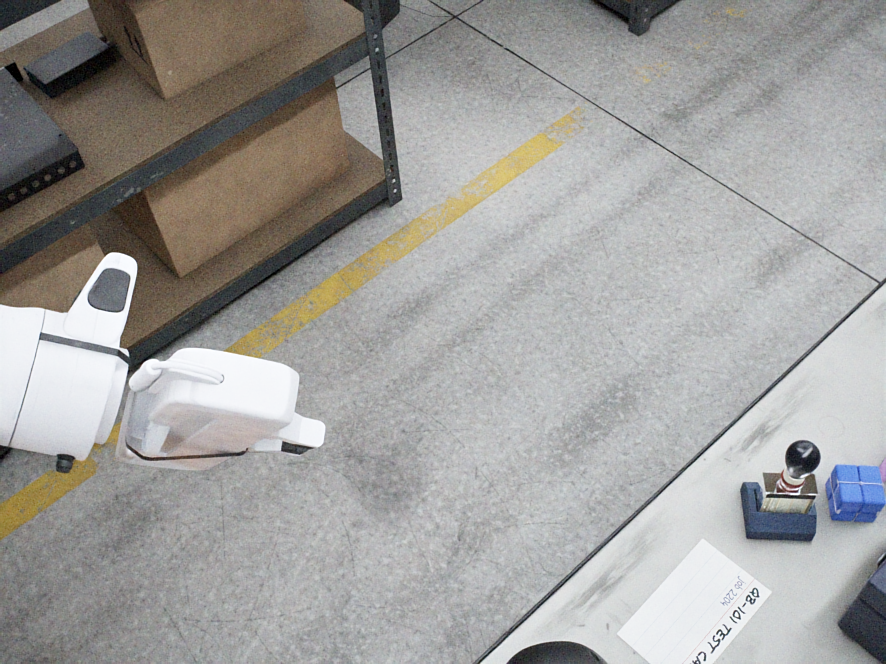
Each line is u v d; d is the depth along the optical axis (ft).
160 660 5.917
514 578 6.094
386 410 6.889
